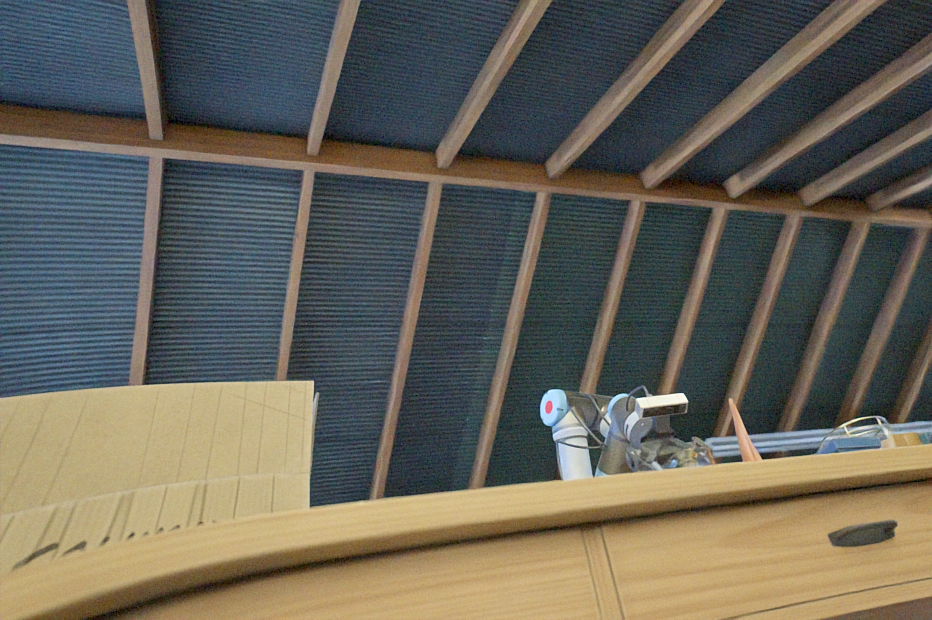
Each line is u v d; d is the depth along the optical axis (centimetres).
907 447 112.9
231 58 288.2
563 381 471.4
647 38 306.9
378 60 299.7
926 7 310.1
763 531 96.4
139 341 343.2
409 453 444.0
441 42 293.7
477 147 378.4
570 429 150.9
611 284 450.6
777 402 563.6
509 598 78.5
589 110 356.5
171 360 365.7
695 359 511.0
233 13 263.7
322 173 360.4
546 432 480.8
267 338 381.1
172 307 356.0
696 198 435.9
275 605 70.7
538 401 468.4
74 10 255.9
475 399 448.2
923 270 573.8
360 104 329.2
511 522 81.7
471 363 437.6
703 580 88.3
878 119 402.1
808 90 363.7
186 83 299.4
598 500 86.5
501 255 418.1
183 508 103.8
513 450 475.3
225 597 70.0
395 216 383.7
